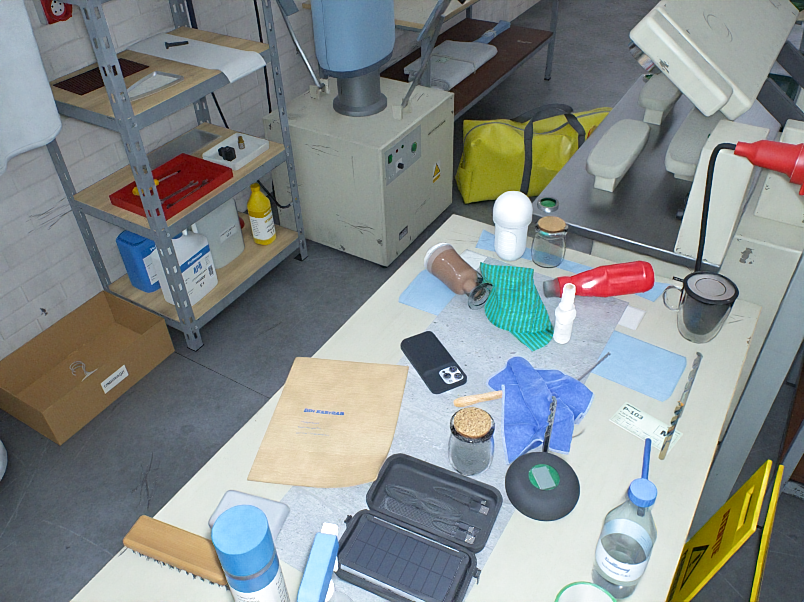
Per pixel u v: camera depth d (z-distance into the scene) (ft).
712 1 5.120
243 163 8.137
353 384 4.054
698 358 3.501
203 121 9.120
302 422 3.847
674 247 4.987
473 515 3.349
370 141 8.270
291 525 3.360
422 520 3.330
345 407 3.916
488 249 5.064
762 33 5.334
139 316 8.196
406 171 8.817
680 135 5.641
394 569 3.064
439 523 3.314
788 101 4.984
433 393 3.981
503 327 4.384
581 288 4.504
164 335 8.002
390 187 8.590
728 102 4.706
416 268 4.918
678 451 3.632
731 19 5.146
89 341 8.400
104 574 3.200
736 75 4.730
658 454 3.621
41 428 7.195
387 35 8.398
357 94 8.688
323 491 3.503
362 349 4.298
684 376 4.040
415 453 3.668
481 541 3.164
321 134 8.470
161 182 7.921
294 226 9.777
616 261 5.916
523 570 3.152
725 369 4.072
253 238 9.215
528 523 3.335
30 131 6.179
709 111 4.584
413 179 9.056
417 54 12.689
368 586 3.018
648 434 3.719
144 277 8.309
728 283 4.084
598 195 5.559
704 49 4.660
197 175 8.019
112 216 7.453
